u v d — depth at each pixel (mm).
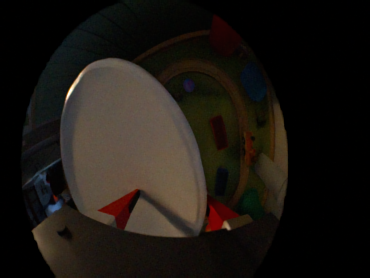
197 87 244
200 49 188
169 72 247
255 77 127
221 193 286
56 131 1347
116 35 251
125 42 323
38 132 885
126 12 144
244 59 125
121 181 119
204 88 236
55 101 356
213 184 325
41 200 3097
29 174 630
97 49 273
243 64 139
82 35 142
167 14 191
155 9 158
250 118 197
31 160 833
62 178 3001
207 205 76
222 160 286
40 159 1017
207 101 247
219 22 52
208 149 296
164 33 326
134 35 296
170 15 197
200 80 232
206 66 199
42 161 1009
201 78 228
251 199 236
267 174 147
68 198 3580
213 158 298
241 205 286
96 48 263
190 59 209
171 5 135
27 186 1643
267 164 154
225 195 318
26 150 594
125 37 288
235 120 227
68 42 118
